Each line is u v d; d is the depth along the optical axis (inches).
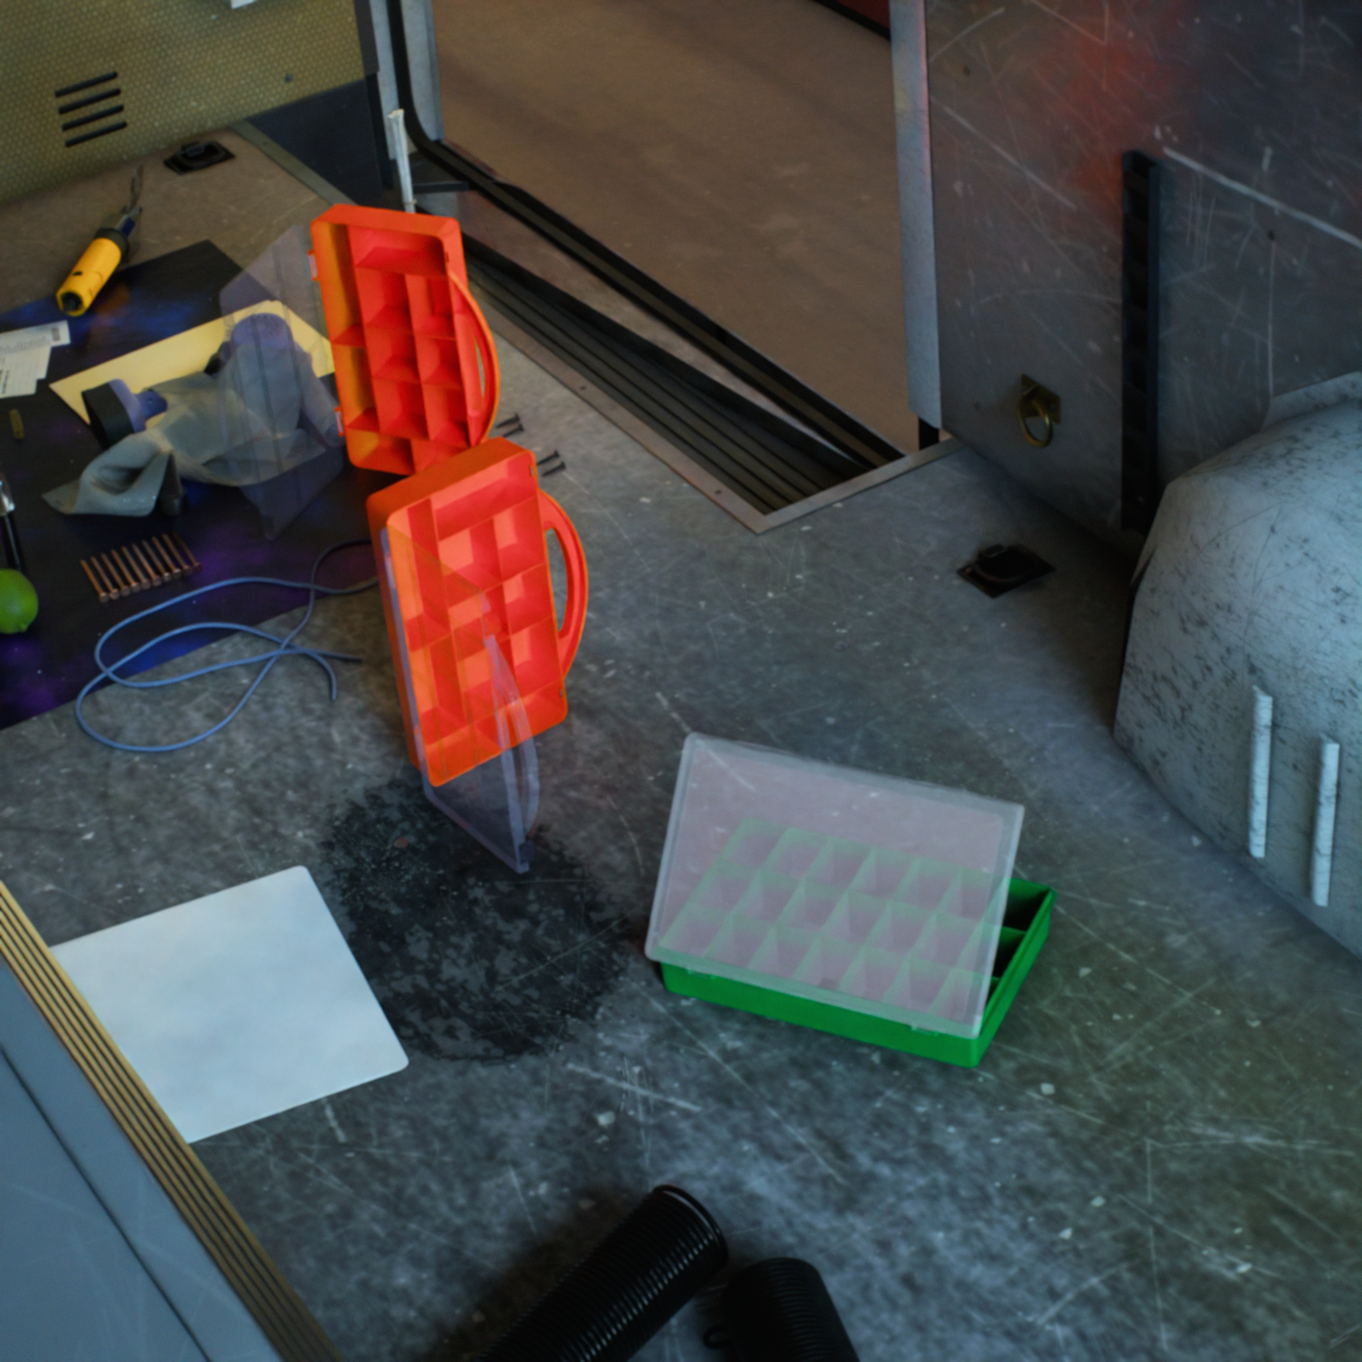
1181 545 96.80
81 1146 41.32
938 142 113.69
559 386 127.44
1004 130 109.40
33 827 105.34
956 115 111.83
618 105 212.08
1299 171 95.31
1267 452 95.47
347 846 103.04
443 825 103.57
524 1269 86.31
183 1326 38.54
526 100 214.09
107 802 106.18
